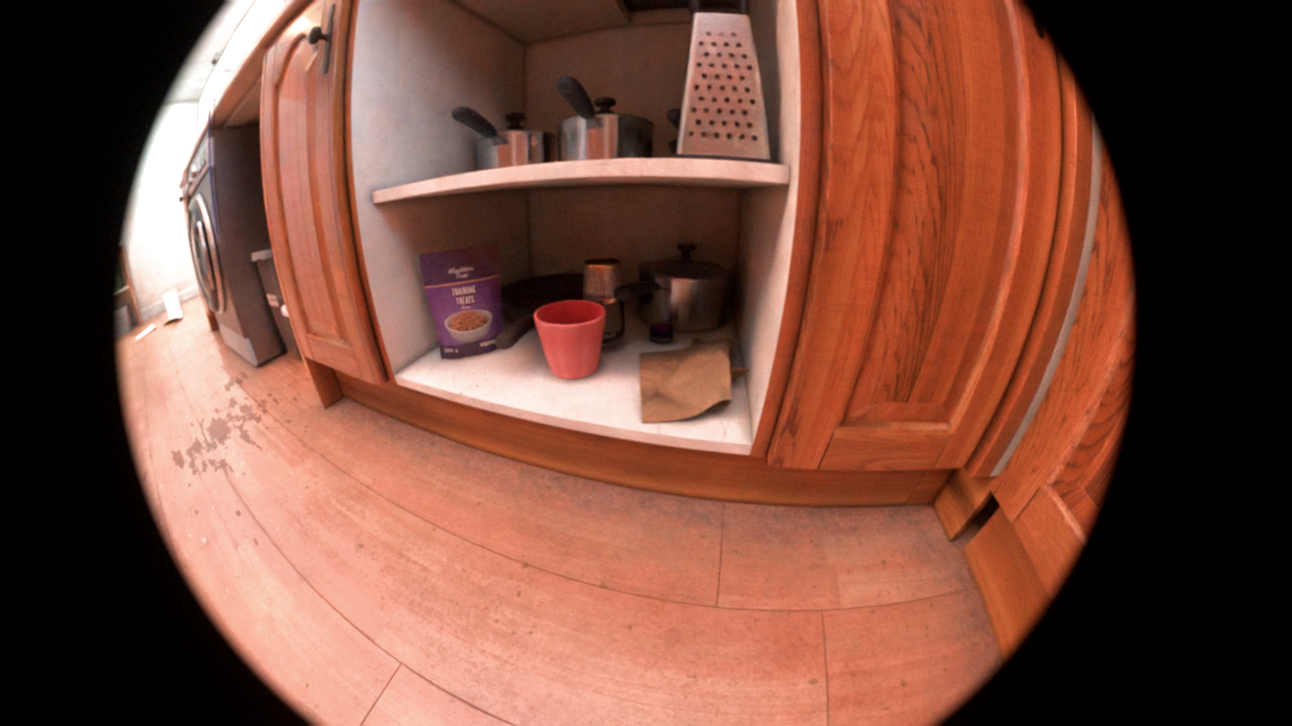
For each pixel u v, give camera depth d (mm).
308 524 332
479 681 206
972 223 195
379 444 541
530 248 910
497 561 360
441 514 419
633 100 698
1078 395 127
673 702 199
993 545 217
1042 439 166
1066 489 116
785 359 310
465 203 624
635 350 586
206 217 522
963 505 296
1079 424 119
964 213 195
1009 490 195
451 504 441
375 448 529
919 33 149
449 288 506
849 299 254
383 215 431
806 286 280
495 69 611
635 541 404
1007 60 120
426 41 406
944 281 222
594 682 222
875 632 223
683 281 618
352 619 227
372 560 317
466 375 498
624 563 371
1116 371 84
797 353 295
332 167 341
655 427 394
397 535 367
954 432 263
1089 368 117
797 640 245
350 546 326
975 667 114
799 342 293
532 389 469
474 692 192
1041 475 154
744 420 400
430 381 476
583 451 489
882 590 272
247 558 226
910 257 228
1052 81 98
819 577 318
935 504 362
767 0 285
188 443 358
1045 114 118
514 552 377
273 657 125
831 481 403
